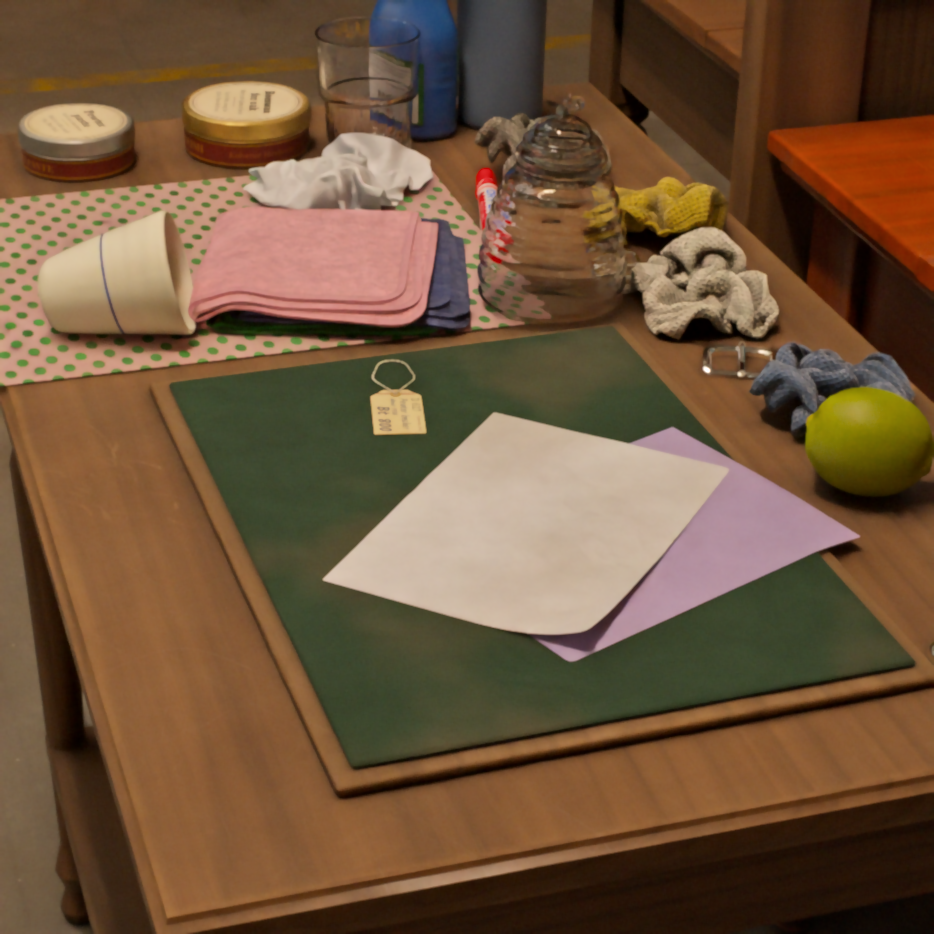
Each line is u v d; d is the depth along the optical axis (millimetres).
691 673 1079
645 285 1455
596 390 1340
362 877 957
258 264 1447
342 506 1212
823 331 1446
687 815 999
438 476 1241
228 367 1381
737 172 1753
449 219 1591
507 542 1180
